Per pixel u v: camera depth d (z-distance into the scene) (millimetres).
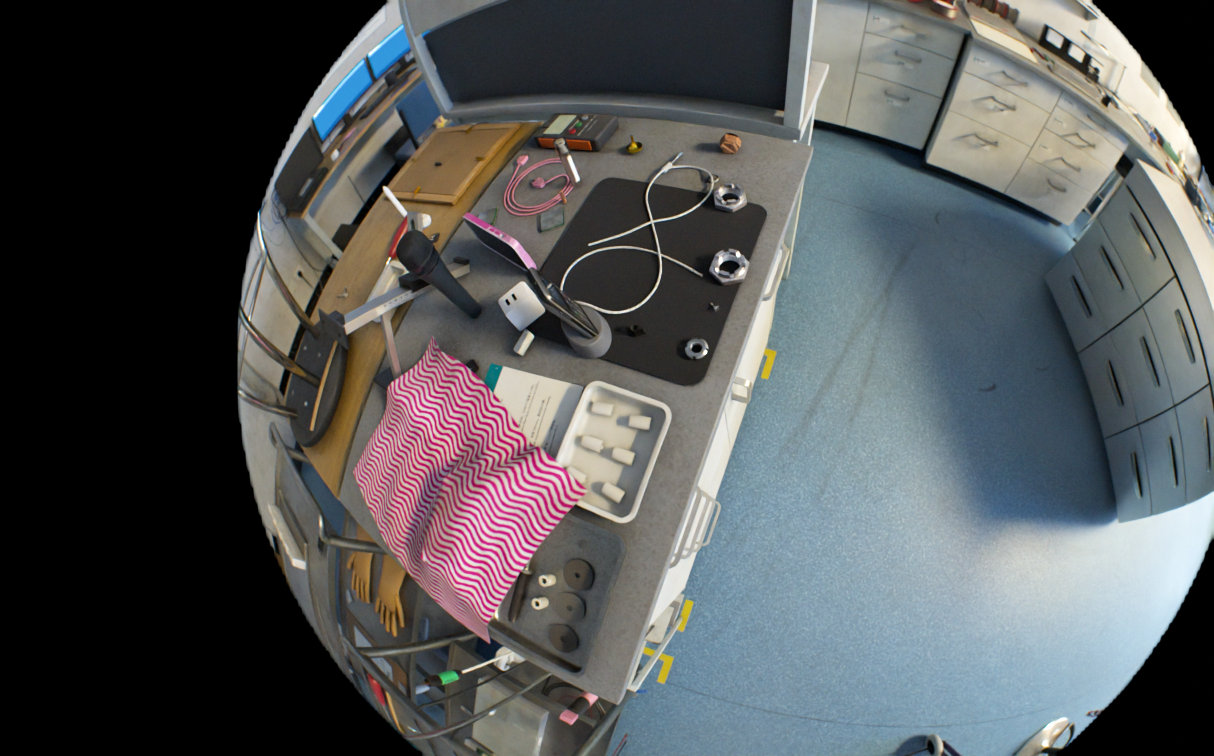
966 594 1100
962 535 1182
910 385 1390
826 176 1781
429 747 231
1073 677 860
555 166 620
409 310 515
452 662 596
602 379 470
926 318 1493
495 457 415
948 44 1180
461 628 914
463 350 487
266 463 820
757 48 539
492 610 339
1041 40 1116
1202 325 604
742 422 1347
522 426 447
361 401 486
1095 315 1211
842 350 1442
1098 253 1125
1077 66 1102
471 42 564
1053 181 1442
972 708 908
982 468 1268
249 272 677
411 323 506
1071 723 670
